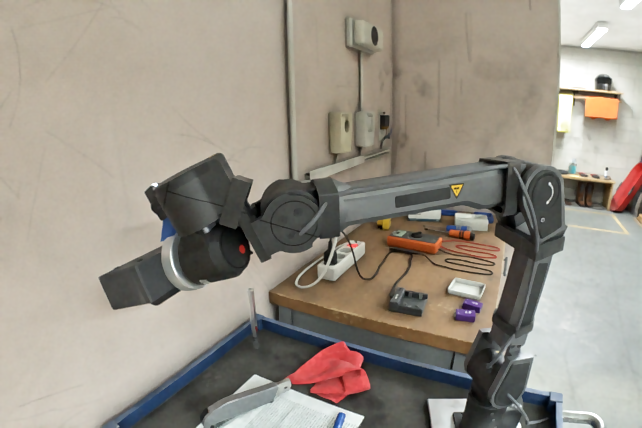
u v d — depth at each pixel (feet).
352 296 2.974
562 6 9.208
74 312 1.608
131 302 1.144
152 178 1.948
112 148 1.702
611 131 15.152
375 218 1.186
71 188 1.538
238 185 1.068
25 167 1.330
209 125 2.268
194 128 2.163
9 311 1.315
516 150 4.621
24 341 1.379
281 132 2.965
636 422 4.231
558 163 16.960
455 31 4.564
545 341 6.600
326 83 3.501
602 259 10.072
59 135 1.447
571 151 16.463
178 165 2.098
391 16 4.879
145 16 1.714
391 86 5.170
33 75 1.286
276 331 2.769
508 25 4.198
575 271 9.444
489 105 4.638
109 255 1.764
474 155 4.931
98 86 1.573
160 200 1.061
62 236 1.524
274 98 2.818
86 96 1.529
